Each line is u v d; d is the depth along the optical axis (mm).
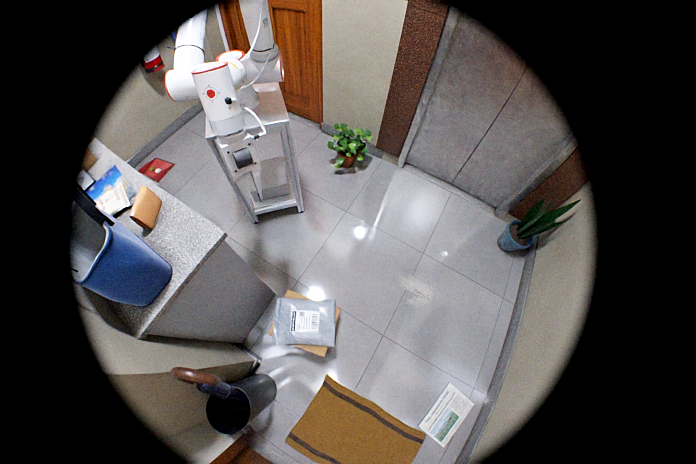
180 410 627
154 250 610
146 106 1608
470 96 1194
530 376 946
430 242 1556
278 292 1388
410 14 949
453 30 920
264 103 1000
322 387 1173
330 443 1058
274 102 1004
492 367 1227
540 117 1044
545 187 1247
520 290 1396
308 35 1382
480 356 1254
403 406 1147
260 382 993
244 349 1169
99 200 629
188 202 1642
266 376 1146
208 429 844
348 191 1715
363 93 1481
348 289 1407
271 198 1493
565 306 959
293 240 1535
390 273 1457
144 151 1790
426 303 1383
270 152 1861
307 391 1171
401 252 1519
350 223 1601
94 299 496
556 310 1011
